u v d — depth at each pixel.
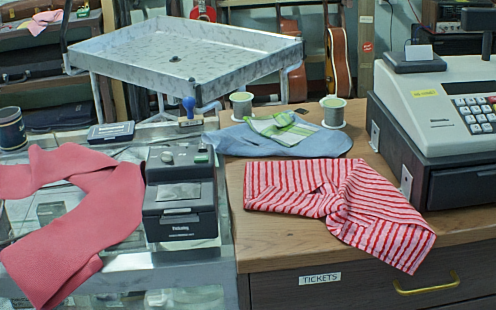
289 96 3.164
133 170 1.038
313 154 1.080
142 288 0.852
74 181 1.021
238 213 0.930
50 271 0.800
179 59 2.334
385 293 0.910
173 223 0.841
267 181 1.010
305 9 3.425
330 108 1.183
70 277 0.800
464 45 3.215
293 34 3.120
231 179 1.031
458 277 0.887
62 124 3.164
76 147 1.142
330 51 3.249
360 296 0.906
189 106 1.219
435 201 0.865
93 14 2.853
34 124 3.182
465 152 0.869
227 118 1.276
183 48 2.484
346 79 3.205
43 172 1.028
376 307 0.924
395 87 0.975
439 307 0.949
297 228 0.883
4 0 3.156
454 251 0.883
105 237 0.870
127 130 1.211
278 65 2.133
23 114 3.478
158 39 2.653
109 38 2.565
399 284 0.887
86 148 1.132
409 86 0.969
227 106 3.261
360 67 3.325
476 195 0.870
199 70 2.195
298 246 0.841
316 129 1.189
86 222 0.910
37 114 3.310
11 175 1.068
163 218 0.839
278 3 3.191
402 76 0.993
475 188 0.863
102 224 0.900
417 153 0.880
